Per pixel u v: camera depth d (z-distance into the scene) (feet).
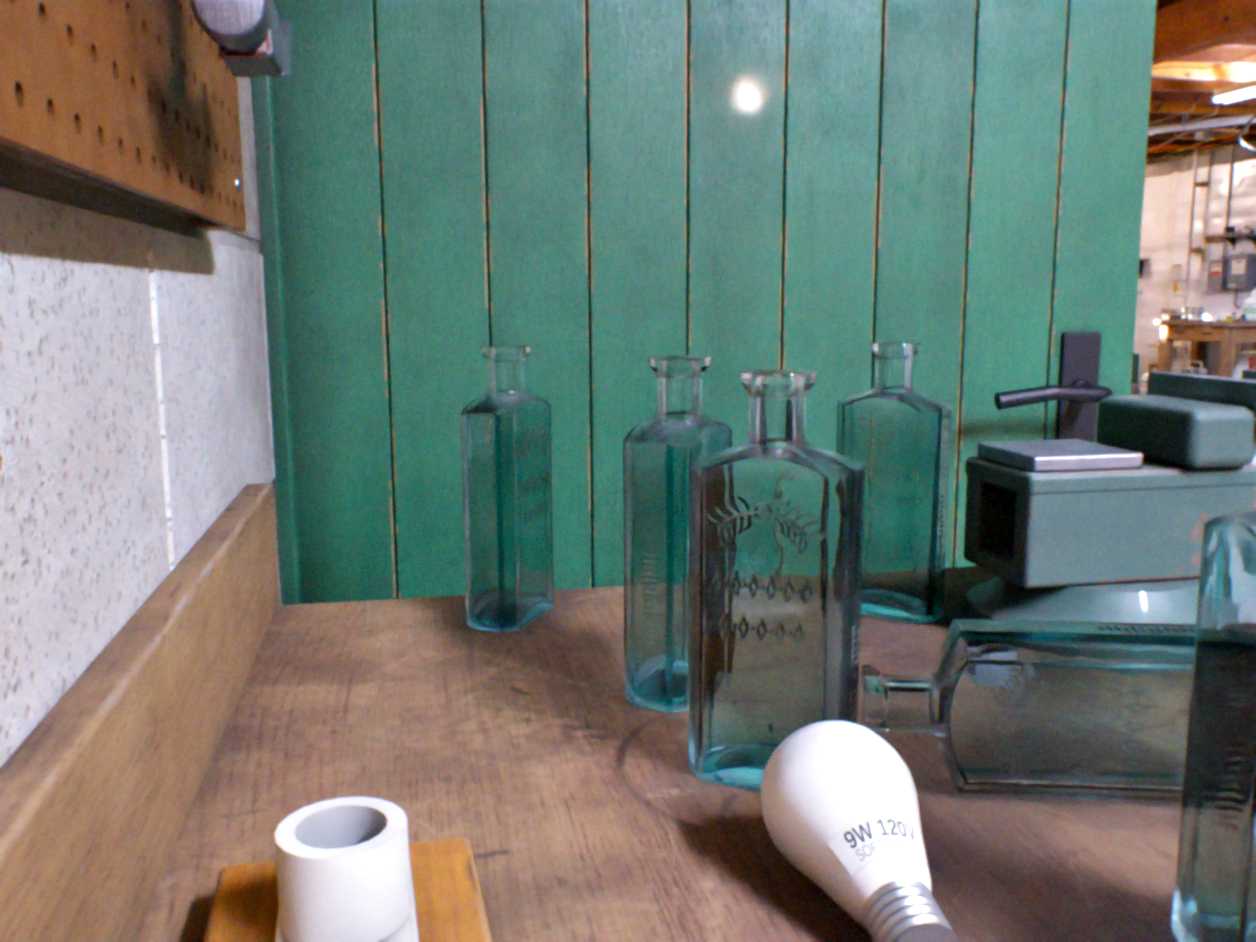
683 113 3.352
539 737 1.806
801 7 3.358
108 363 1.468
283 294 3.093
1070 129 3.555
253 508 2.249
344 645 2.287
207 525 2.121
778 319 3.500
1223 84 23.601
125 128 1.269
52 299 1.247
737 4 3.327
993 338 3.626
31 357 1.172
